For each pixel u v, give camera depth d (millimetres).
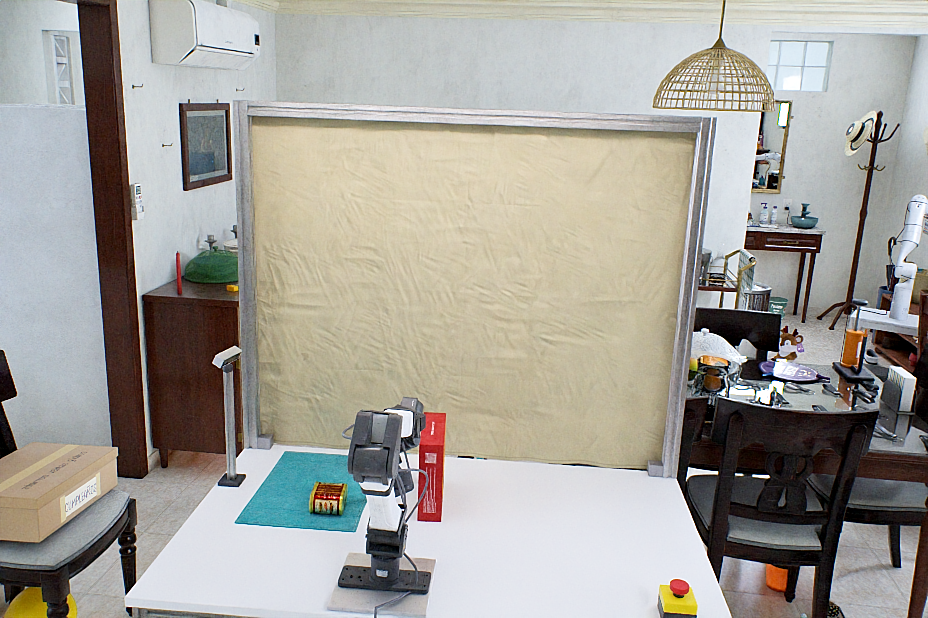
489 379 2375
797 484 2457
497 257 2283
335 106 2171
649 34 4866
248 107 2202
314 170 2269
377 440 1629
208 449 3792
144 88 3567
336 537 1977
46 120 3478
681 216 2215
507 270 2287
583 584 1822
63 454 2598
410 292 2330
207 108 4164
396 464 1595
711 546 2587
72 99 7279
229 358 2128
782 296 7167
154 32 3582
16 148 3526
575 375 2352
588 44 4923
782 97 6766
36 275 3663
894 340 5970
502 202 2243
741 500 2715
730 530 2576
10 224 3618
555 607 1736
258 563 1859
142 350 3698
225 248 4255
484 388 2386
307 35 5119
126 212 3462
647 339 2305
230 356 2130
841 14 4664
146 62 3570
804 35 6631
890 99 6668
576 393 2367
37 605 2528
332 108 2173
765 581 3124
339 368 2402
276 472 2297
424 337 2357
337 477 2280
